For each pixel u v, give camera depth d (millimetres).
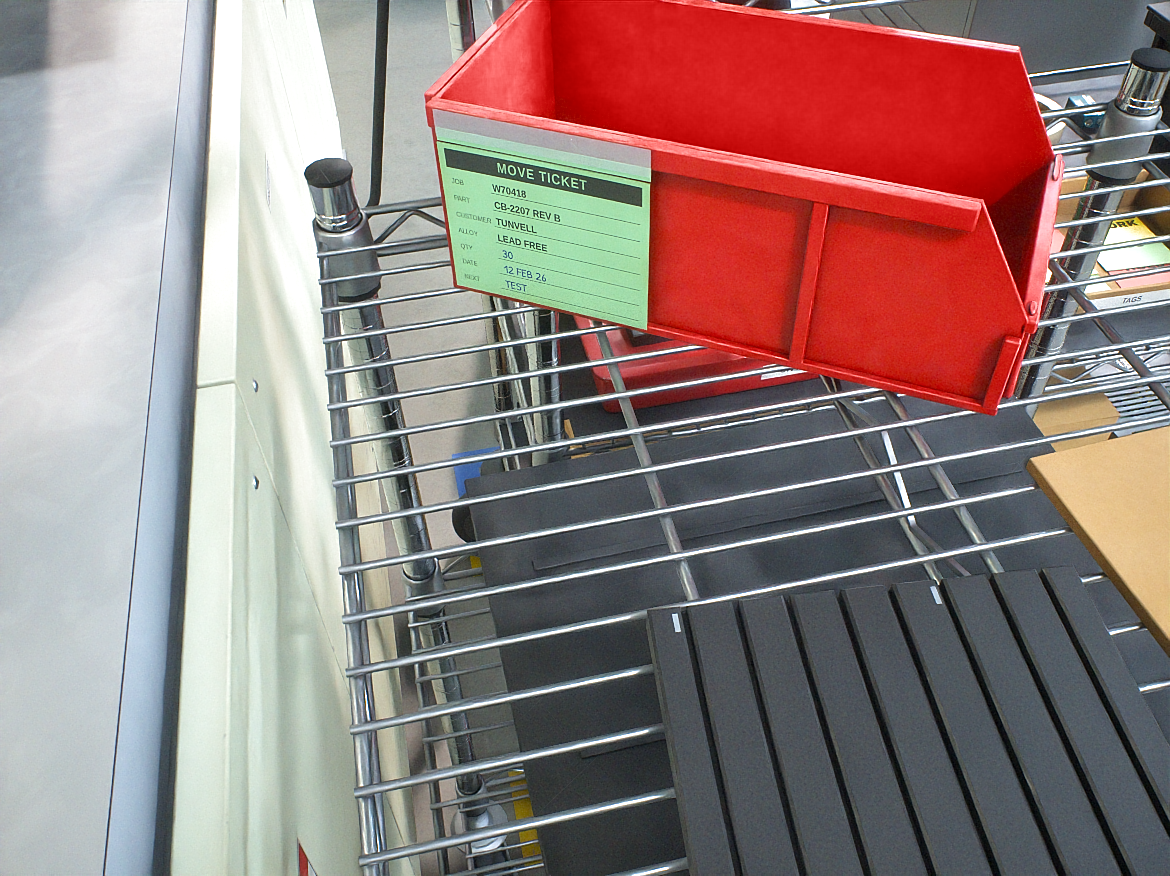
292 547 677
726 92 573
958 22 1612
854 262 461
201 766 426
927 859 339
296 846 529
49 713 397
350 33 2858
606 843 551
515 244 519
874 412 762
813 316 489
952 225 425
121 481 477
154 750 431
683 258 494
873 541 683
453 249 537
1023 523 690
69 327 552
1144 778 354
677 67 574
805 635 392
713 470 728
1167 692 603
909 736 363
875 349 489
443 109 481
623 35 573
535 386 824
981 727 365
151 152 669
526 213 502
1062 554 672
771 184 443
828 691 376
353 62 2744
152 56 758
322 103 1808
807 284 472
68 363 533
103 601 432
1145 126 660
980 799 347
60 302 567
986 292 446
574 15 575
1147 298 969
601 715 602
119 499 470
